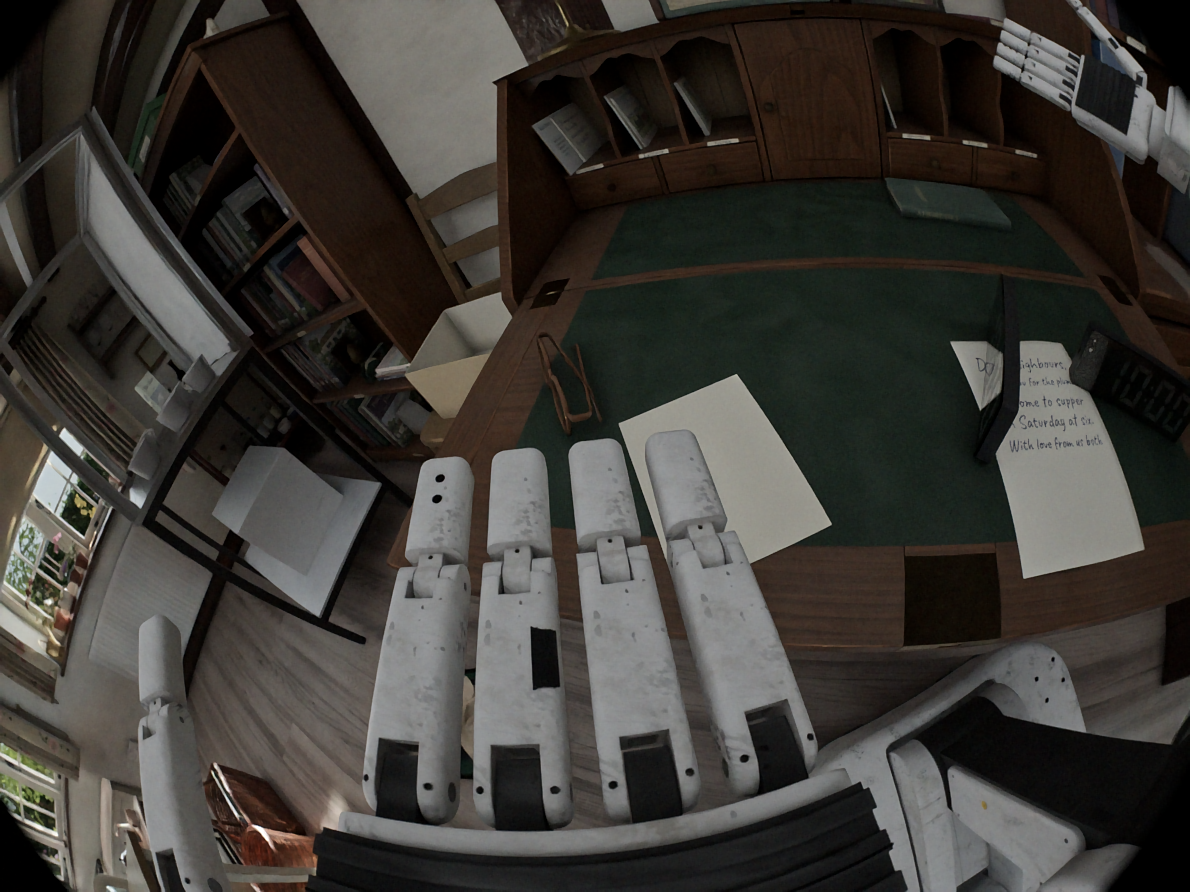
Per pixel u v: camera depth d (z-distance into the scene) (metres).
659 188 0.617
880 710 0.616
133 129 0.608
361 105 0.723
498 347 0.492
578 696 0.907
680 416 0.326
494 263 1.115
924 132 0.367
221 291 1.065
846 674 0.705
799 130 0.451
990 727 0.239
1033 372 0.206
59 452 0.360
